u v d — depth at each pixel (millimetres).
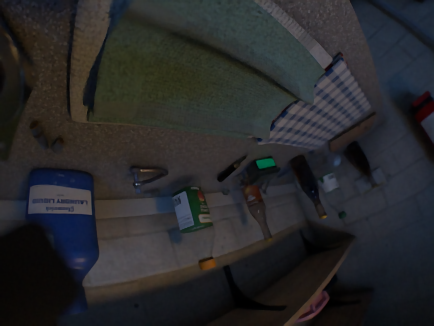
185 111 203
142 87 156
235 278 550
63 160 261
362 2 612
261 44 159
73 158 267
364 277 637
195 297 451
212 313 444
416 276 432
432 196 441
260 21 141
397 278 502
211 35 123
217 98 220
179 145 339
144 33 123
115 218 459
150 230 498
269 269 640
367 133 672
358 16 653
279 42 166
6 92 65
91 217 281
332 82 267
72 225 245
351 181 767
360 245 690
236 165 478
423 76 453
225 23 131
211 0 114
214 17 124
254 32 149
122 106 150
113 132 252
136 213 486
